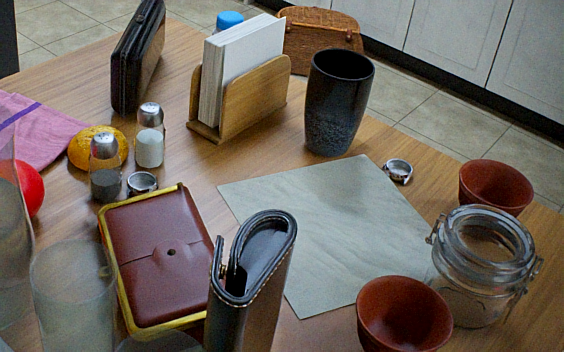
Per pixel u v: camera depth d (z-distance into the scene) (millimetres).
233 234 738
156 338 583
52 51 2547
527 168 2103
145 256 650
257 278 435
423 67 2543
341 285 680
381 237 744
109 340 610
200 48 1089
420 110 2356
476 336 632
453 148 2173
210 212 766
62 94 952
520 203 738
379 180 826
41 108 915
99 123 898
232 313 422
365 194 806
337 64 862
